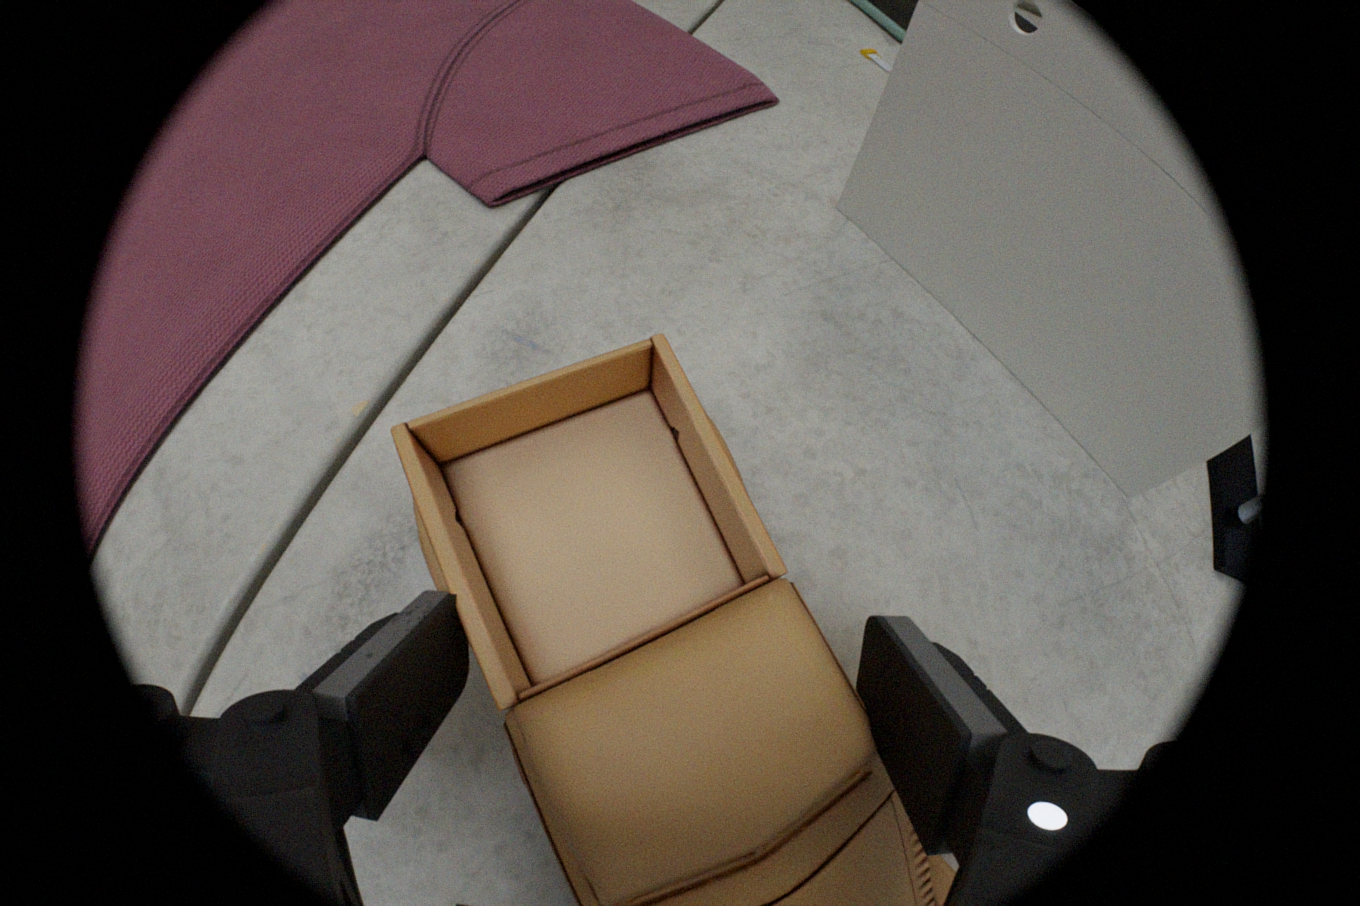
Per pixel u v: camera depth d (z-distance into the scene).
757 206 0.213
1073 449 0.168
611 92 0.239
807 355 0.178
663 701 0.076
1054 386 0.168
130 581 0.126
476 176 0.204
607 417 0.138
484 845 0.108
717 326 0.181
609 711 0.075
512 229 0.201
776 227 0.207
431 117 0.223
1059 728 0.126
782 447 0.161
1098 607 0.143
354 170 0.203
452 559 0.098
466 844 0.107
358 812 0.065
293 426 0.153
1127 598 0.144
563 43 0.262
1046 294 0.156
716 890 0.075
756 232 0.205
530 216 0.210
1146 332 0.133
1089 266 0.139
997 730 0.061
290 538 0.143
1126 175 0.118
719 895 0.075
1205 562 0.151
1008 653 0.135
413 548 0.139
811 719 0.076
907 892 0.077
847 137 0.243
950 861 0.110
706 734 0.074
